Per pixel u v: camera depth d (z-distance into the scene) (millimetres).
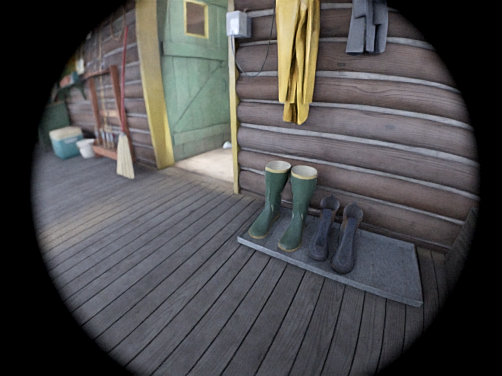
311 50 884
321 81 982
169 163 2091
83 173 1934
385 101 871
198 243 1084
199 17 4153
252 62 1115
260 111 1213
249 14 1028
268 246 1067
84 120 2637
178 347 613
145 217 1285
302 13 748
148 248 1035
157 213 1330
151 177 1852
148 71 1623
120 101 1872
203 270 923
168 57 1781
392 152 952
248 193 1558
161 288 823
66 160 2322
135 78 1712
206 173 1948
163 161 2018
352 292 815
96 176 1865
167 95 1901
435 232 953
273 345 633
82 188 1631
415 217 1005
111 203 1426
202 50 2039
